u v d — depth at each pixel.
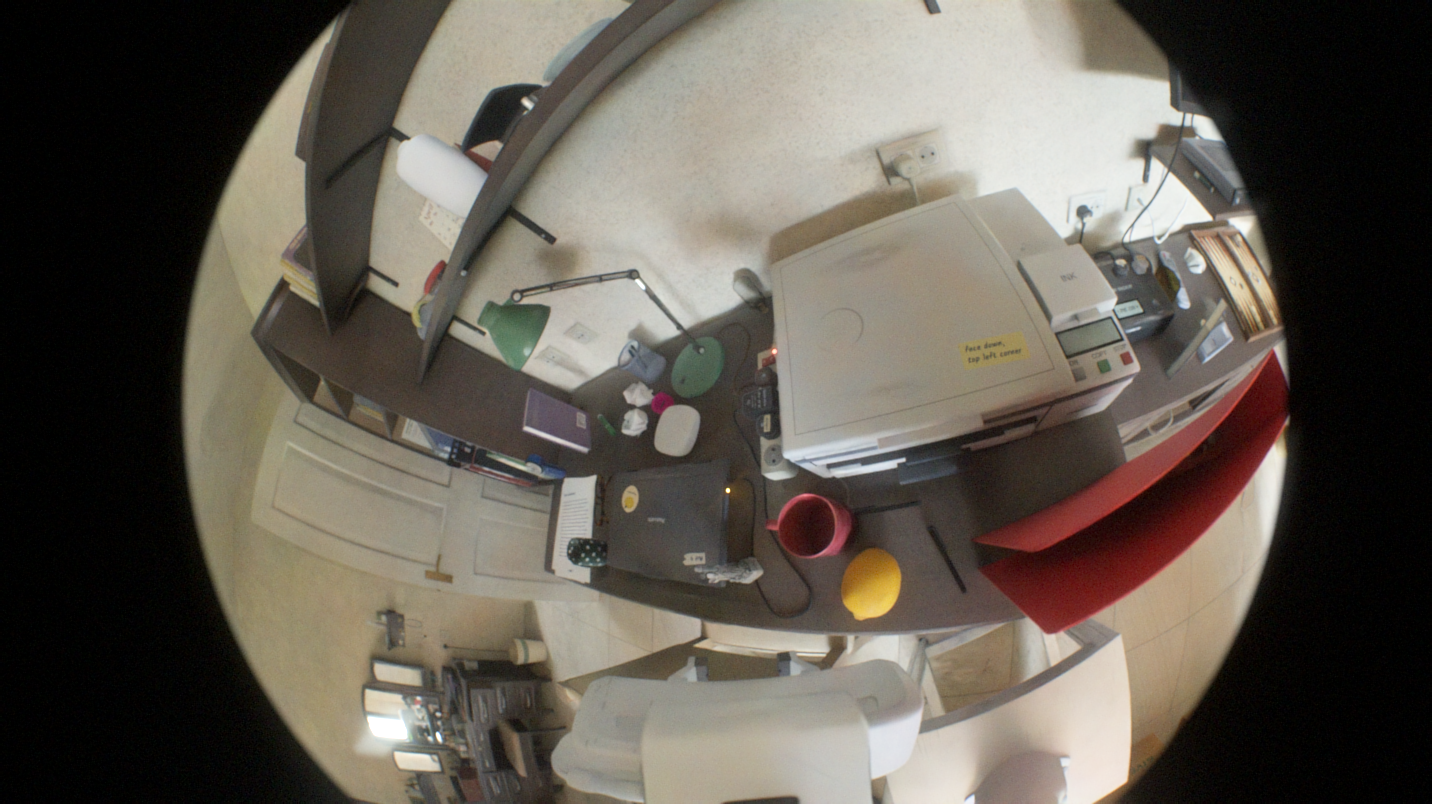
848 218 0.522
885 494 0.414
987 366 0.256
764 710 0.062
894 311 0.340
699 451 0.647
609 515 0.742
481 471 1.162
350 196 0.218
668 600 0.548
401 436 1.002
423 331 0.510
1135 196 0.227
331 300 0.327
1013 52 0.154
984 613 0.269
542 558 1.513
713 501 0.551
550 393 1.093
